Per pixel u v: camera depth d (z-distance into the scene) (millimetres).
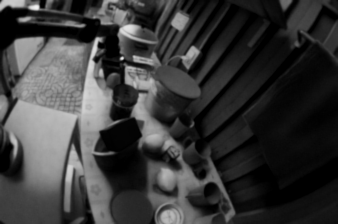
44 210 146
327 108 138
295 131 221
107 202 264
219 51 541
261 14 308
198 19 662
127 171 355
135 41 614
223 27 522
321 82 150
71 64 1501
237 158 490
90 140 354
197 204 345
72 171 583
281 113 261
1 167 93
